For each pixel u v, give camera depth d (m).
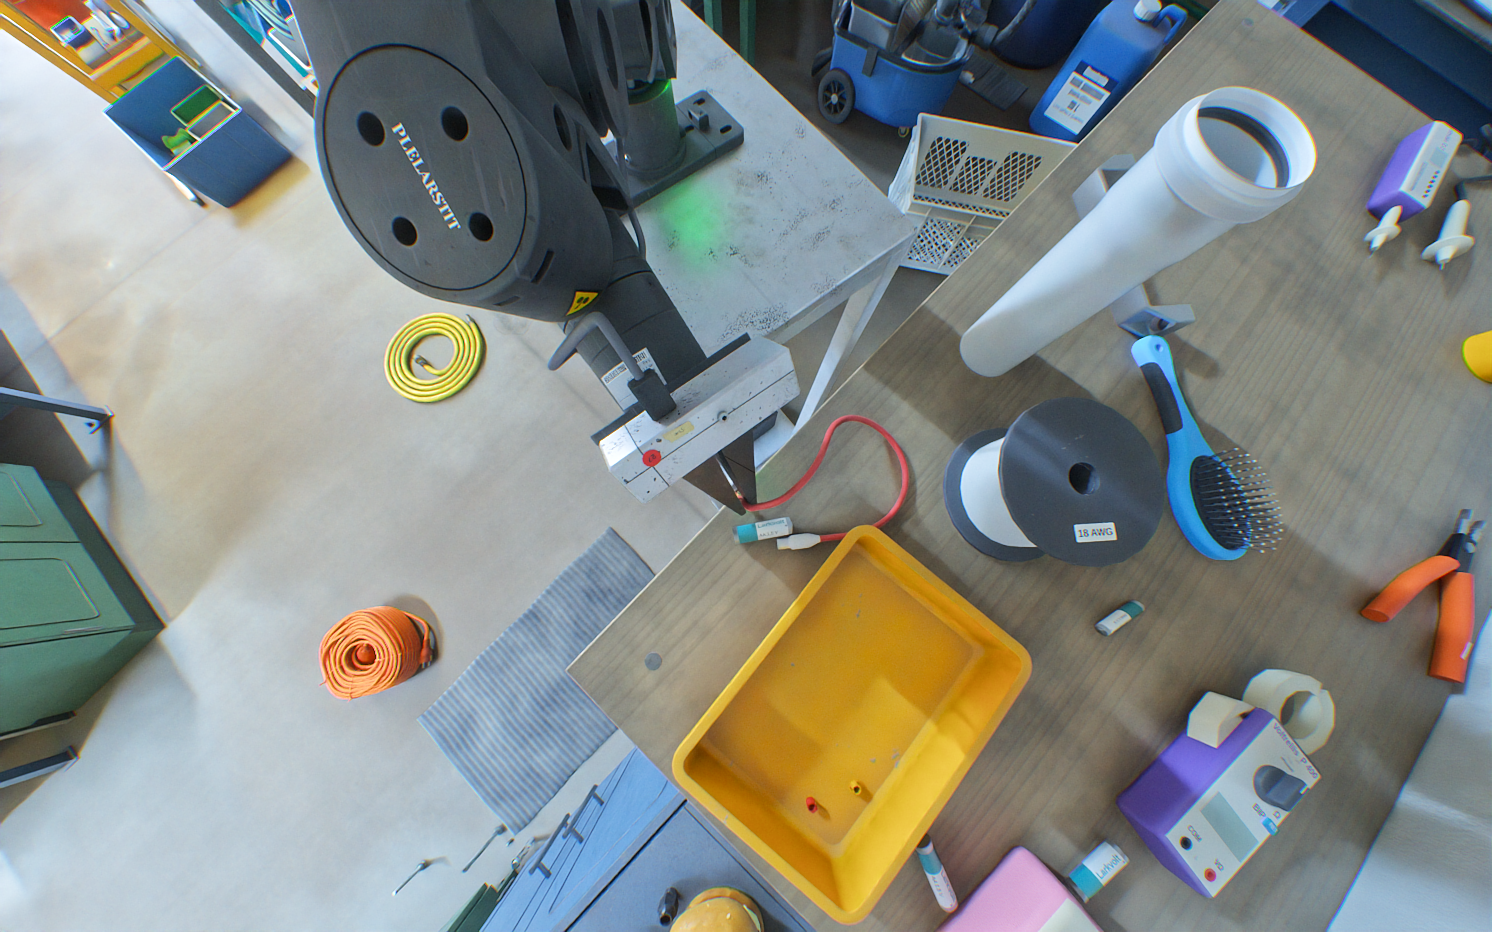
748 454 0.209
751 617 0.272
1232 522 0.264
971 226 1.095
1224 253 0.332
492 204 0.087
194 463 1.144
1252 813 0.224
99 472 1.134
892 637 0.268
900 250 0.334
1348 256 0.336
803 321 0.330
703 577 0.276
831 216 0.319
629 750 1.033
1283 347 0.317
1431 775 0.254
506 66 0.083
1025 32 1.357
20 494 0.983
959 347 0.310
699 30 0.353
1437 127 0.335
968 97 1.436
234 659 1.050
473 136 0.081
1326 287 0.329
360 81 0.075
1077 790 0.256
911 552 0.282
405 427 1.174
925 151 1.202
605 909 0.442
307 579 1.092
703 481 0.202
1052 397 0.304
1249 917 0.243
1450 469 0.301
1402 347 0.320
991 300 0.318
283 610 1.075
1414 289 0.331
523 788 1.006
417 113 0.078
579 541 1.125
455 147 0.081
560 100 0.121
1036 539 0.214
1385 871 0.242
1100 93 1.204
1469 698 0.263
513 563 1.111
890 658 0.265
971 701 0.246
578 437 1.177
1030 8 0.982
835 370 0.569
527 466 1.160
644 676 0.264
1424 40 0.405
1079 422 0.227
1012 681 0.231
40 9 1.182
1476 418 0.310
